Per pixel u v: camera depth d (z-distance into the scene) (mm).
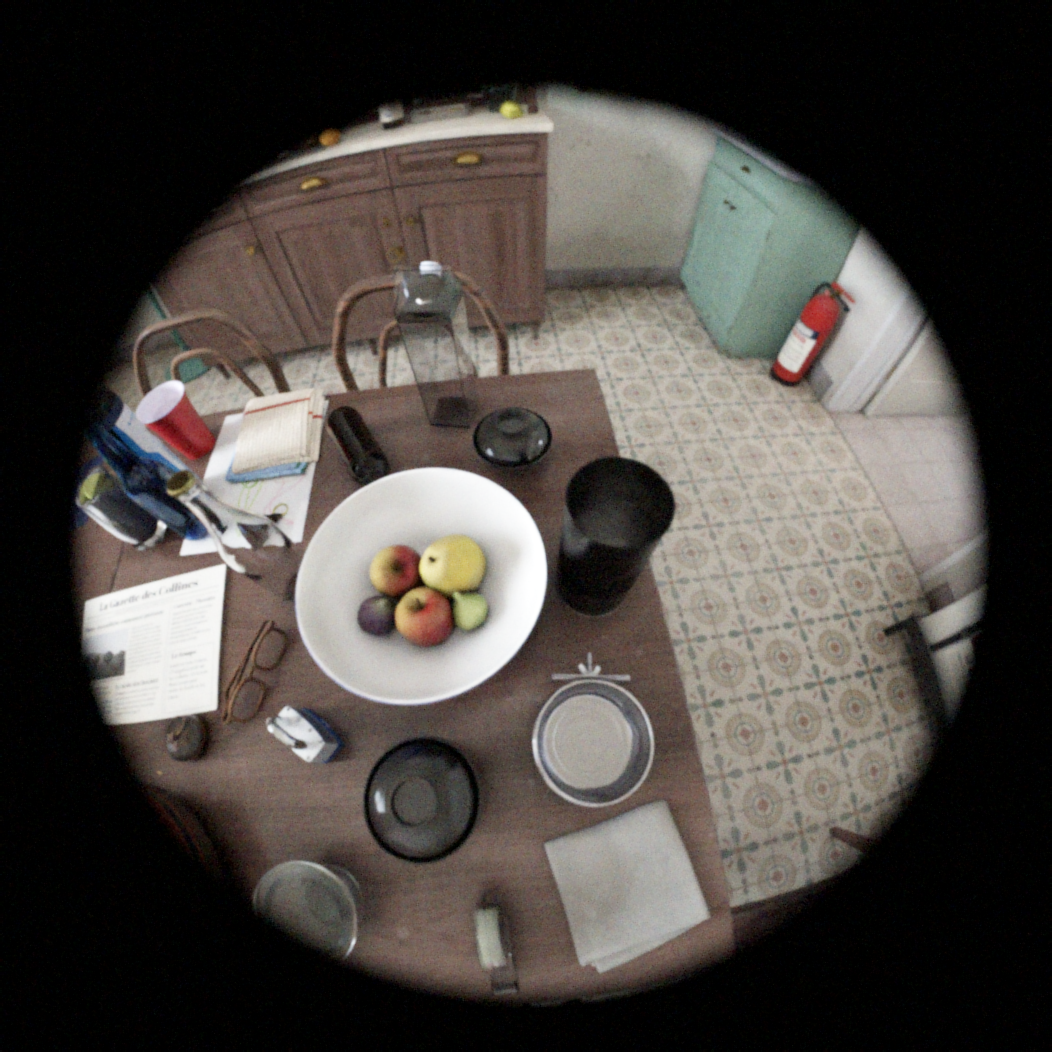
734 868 960
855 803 1011
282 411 678
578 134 1508
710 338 1978
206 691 470
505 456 555
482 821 413
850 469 1581
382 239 1434
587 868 385
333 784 429
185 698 465
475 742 452
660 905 365
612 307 2099
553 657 497
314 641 421
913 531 1438
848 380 1585
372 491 510
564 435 666
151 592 534
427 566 459
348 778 432
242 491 621
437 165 1230
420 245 1473
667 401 1756
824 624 1275
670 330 2004
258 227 1287
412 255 1504
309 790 425
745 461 1597
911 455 1625
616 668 489
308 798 421
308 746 395
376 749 448
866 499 1510
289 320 1658
